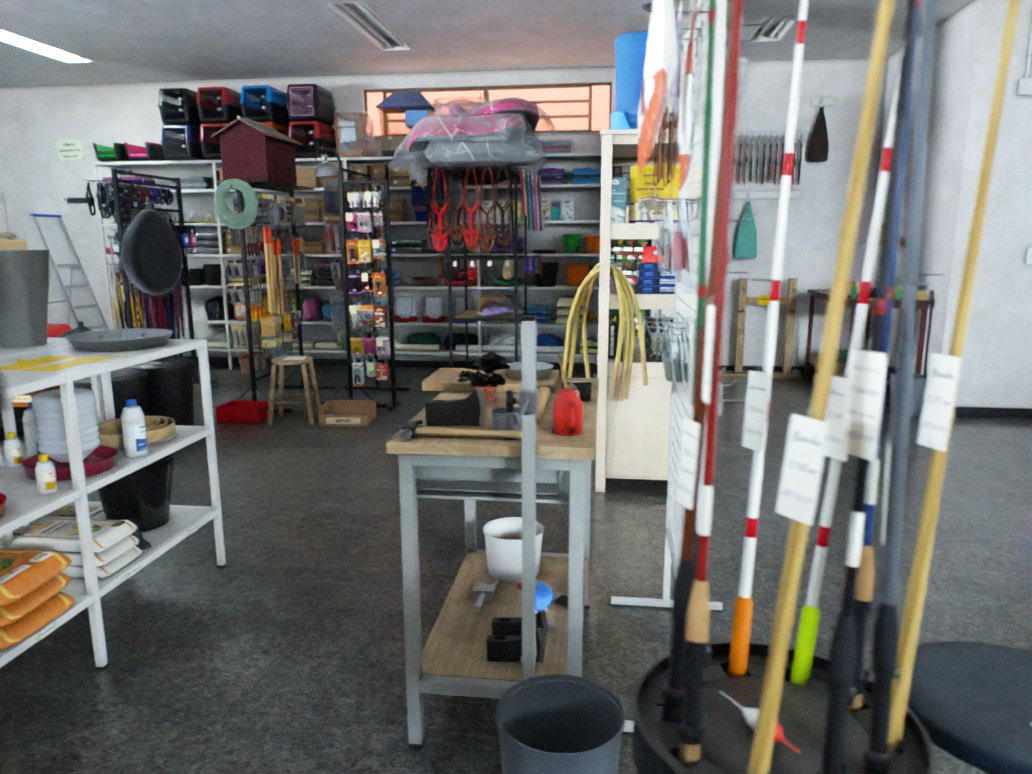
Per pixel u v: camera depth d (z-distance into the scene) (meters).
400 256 7.290
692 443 0.924
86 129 7.878
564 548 3.250
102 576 2.378
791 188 7.098
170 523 2.861
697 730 0.906
